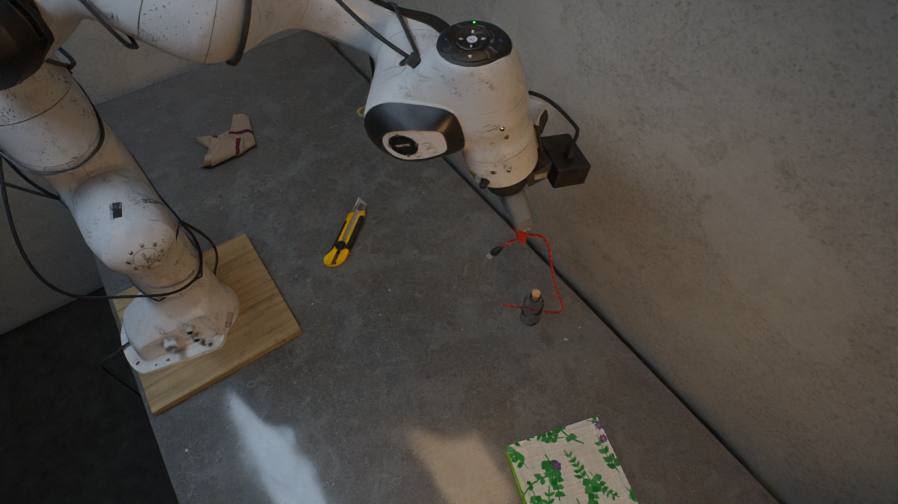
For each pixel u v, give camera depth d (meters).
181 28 0.434
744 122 0.634
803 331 0.704
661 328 0.976
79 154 0.602
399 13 0.559
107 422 1.604
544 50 0.886
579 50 0.816
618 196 0.903
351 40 0.577
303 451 0.860
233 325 0.983
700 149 0.710
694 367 0.946
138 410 1.627
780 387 0.788
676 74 0.685
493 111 0.498
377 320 1.008
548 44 0.871
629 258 0.959
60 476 1.507
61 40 0.474
